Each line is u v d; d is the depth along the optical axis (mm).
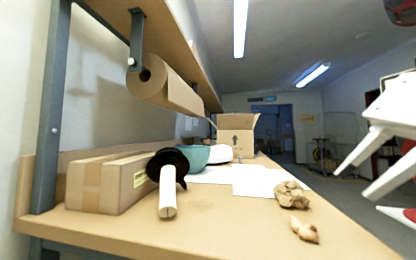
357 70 3206
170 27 517
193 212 330
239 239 246
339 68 3228
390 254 216
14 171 321
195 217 310
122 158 398
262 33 2097
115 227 277
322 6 1648
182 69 859
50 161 338
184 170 455
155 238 248
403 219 488
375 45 2380
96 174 331
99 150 492
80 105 460
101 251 255
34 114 354
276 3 1611
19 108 330
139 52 438
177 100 538
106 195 322
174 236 253
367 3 1609
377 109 230
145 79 529
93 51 506
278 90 4823
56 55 352
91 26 500
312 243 238
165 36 565
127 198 341
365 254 216
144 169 408
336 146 3920
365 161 3051
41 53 369
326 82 4122
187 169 451
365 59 2833
